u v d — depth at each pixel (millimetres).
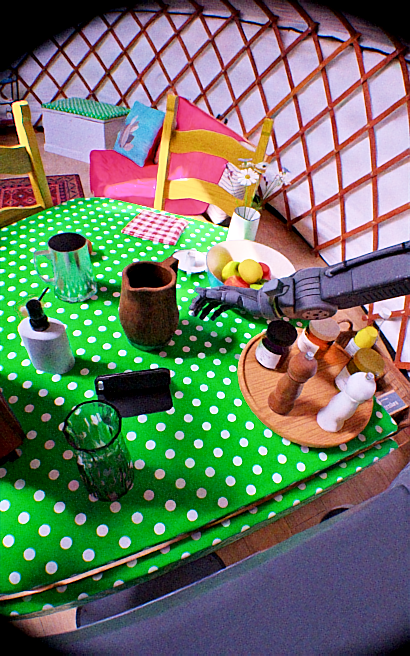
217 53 2527
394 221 1887
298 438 570
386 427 677
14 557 394
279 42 2151
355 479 1369
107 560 422
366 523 129
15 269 783
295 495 574
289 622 100
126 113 2978
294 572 112
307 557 117
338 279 429
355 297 427
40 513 443
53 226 943
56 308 722
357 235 2217
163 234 1014
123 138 2324
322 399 648
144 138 2218
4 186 2504
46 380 595
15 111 807
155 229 1026
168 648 89
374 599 109
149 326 617
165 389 632
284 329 625
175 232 1029
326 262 2586
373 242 2032
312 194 2489
